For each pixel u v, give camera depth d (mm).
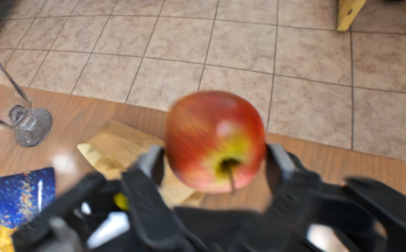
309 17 1111
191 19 1411
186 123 130
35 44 1876
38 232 89
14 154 426
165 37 1427
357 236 75
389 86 842
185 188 273
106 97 1404
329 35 1030
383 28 939
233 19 1295
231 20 1298
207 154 122
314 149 251
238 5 1322
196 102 133
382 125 802
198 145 124
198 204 274
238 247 63
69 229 101
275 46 1128
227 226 74
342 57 965
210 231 74
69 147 389
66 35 1779
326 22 1062
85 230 112
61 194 115
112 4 1742
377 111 827
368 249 69
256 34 1199
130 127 342
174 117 141
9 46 2006
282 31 1143
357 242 72
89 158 345
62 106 430
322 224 82
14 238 88
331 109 904
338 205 77
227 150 119
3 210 384
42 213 102
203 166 126
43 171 384
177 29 1418
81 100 420
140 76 1376
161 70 1340
